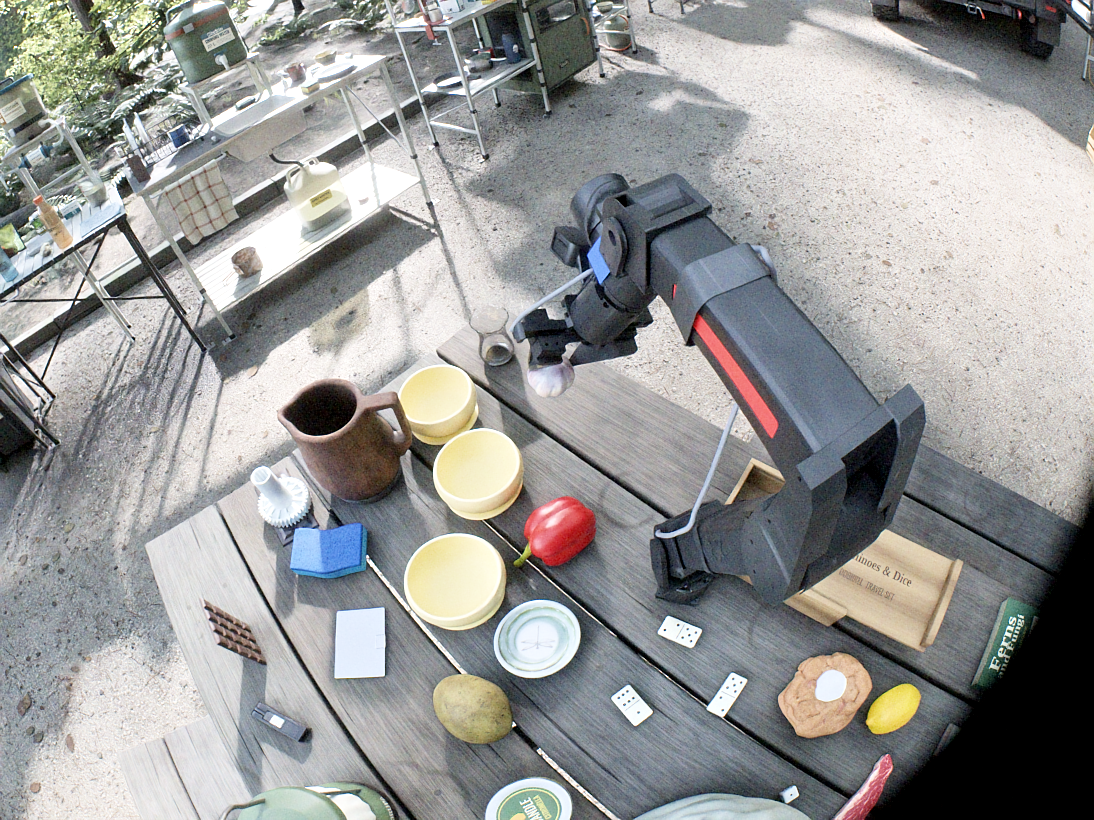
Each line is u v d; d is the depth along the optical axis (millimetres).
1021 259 708
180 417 2050
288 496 685
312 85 2286
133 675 1065
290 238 2663
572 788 250
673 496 494
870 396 148
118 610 1289
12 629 1250
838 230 1414
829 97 2071
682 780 201
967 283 867
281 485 679
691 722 255
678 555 339
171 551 689
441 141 3411
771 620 300
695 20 3710
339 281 2496
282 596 578
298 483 715
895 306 1040
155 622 1230
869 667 172
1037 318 541
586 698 336
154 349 2558
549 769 279
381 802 278
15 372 2212
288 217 2875
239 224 3454
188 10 2265
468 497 619
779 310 215
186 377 2272
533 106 3364
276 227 2826
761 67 2641
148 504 1679
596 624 407
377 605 530
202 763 545
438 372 791
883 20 2450
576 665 375
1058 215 607
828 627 247
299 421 670
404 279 2324
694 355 1378
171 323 2716
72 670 1088
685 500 481
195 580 632
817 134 1896
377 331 2098
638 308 399
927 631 134
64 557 1530
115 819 615
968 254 925
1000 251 810
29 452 2137
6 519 1766
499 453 650
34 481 1946
